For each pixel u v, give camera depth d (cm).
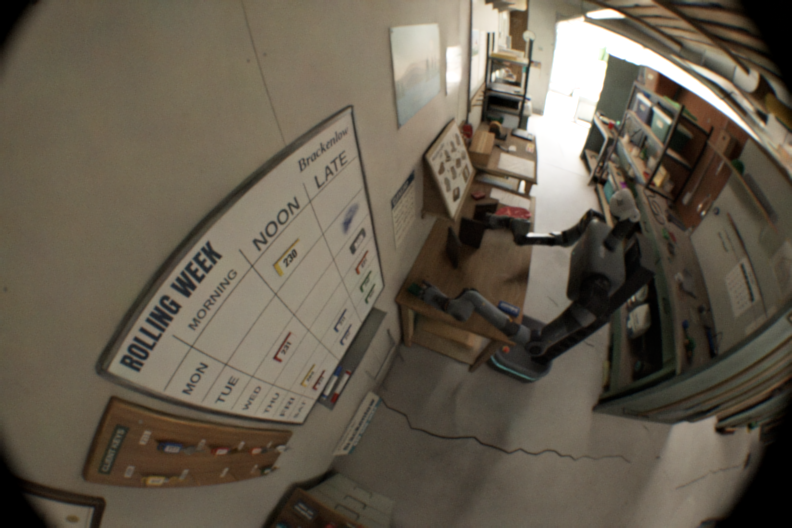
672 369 62.6
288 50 27.4
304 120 36.7
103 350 14.9
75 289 11.6
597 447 100.5
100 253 14.4
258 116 28.6
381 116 57.7
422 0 51.6
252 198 31.8
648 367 99.1
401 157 77.0
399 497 109.9
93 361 13.3
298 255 44.3
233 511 39.0
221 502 34.6
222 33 17.8
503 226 116.5
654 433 83.9
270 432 49.6
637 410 86.2
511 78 363.5
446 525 92.0
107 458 10.5
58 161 7.5
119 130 12.9
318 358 64.4
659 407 65.4
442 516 97.1
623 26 181.9
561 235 112.5
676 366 58.1
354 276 70.1
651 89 116.1
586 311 63.2
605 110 242.9
